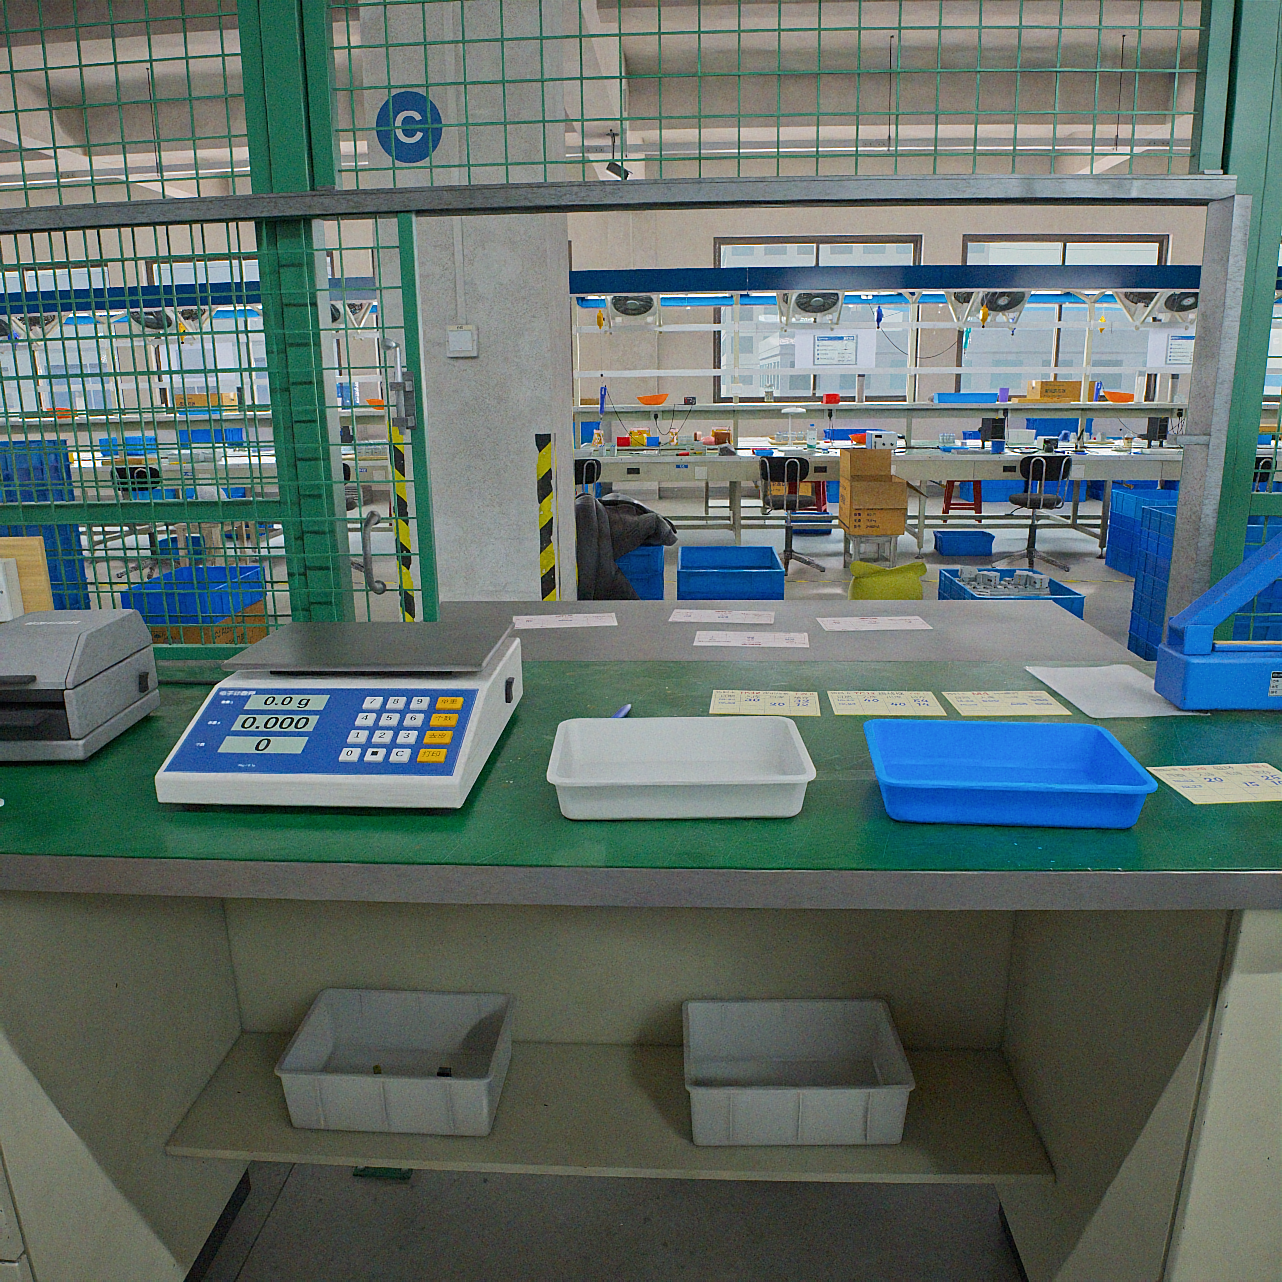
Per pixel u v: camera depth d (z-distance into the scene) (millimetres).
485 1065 1481
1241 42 1176
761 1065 1473
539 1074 1466
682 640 1524
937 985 1476
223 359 7770
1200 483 1260
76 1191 1124
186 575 4763
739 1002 1467
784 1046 1480
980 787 856
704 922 1470
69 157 8007
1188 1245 925
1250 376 1287
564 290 3171
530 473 2964
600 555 3771
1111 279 6693
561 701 1244
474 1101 1322
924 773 990
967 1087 1420
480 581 3057
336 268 10776
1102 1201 1105
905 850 838
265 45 1241
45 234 10839
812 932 1464
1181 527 1312
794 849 844
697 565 4483
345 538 1436
